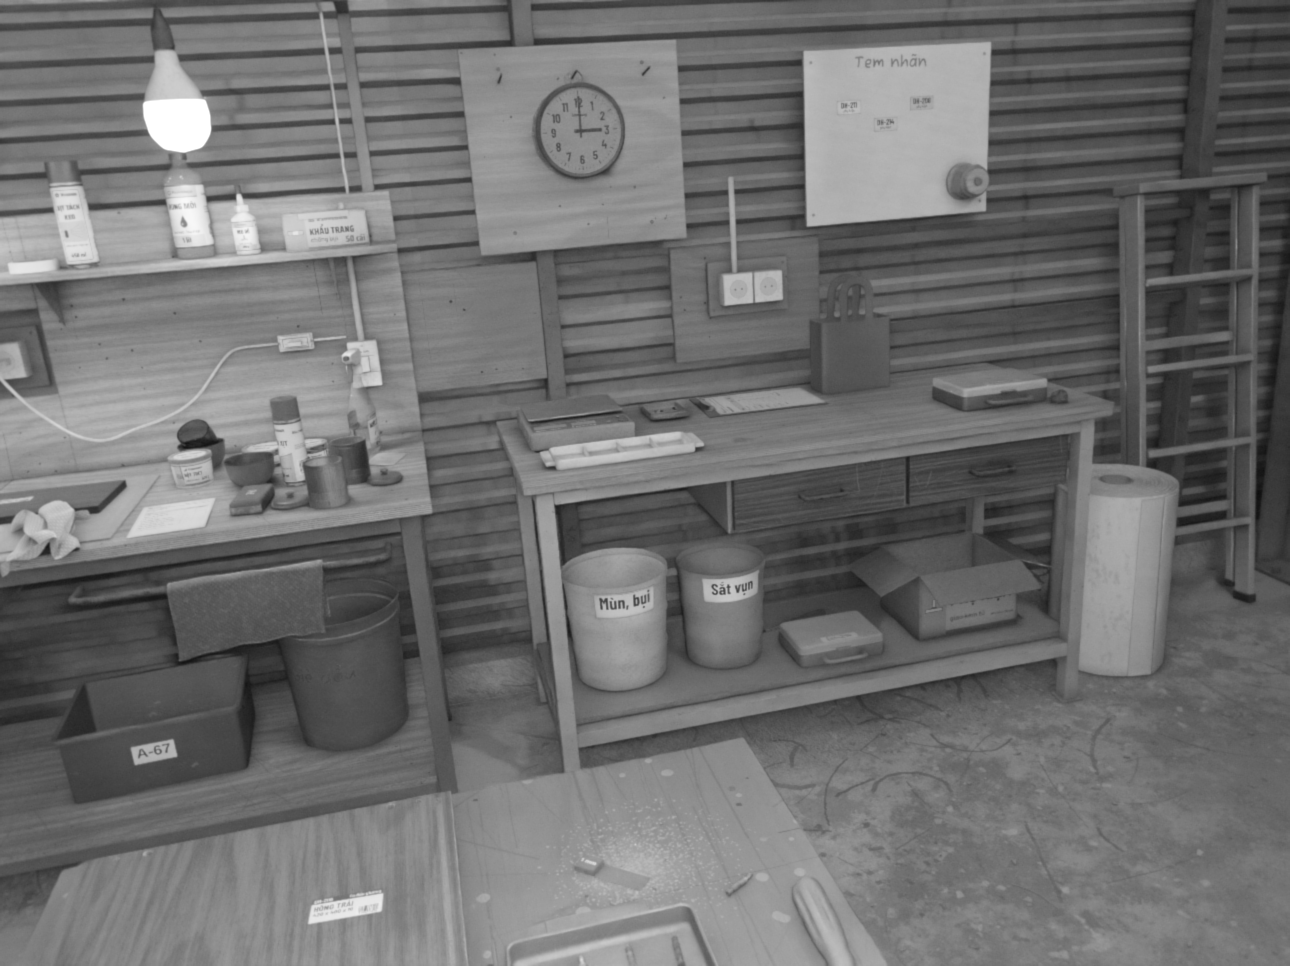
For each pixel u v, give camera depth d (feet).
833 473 8.197
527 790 4.006
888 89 9.280
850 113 9.256
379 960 3.106
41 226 7.841
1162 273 10.923
